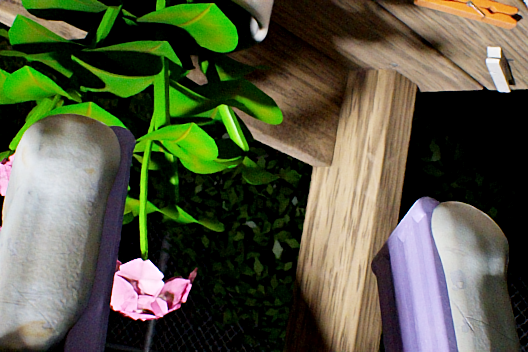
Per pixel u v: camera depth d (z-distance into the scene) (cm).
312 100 82.3
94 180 10.7
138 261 36.2
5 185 40.8
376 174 82.2
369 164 82.9
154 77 42.6
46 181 10.6
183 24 43.1
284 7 73.5
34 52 46.6
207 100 44.1
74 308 9.7
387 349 12.4
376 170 82.3
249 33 50.3
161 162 54.1
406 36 75.3
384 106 83.5
